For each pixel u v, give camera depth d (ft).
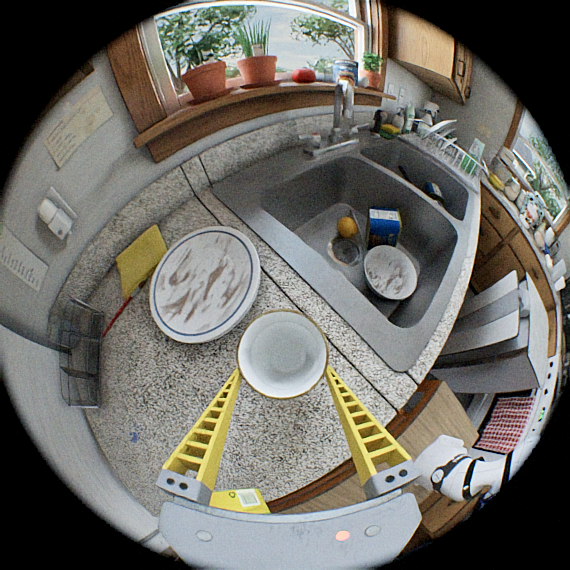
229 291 0.832
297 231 1.789
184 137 0.849
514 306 0.834
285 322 0.607
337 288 0.833
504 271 2.041
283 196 1.348
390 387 0.623
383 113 1.307
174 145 0.847
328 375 0.434
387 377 0.646
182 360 0.745
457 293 0.760
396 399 0.593
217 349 0.764
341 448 0.526
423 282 1.153
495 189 1.435
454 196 1.478
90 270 0.882
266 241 0.980
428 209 1.118
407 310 1.045
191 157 1.027
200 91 0.562
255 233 1.029
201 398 0.664
